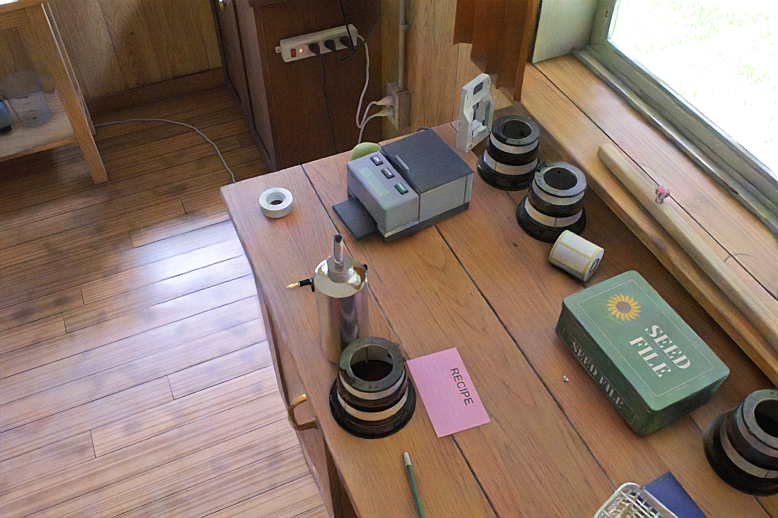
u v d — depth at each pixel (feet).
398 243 3.834
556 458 2.995
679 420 3.116
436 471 2.955
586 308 3.227
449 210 3.910
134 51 8.245
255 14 5.904
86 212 7.446
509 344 3.390
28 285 6.768
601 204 4.046
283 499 5.359
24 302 6.626
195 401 5.925
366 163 3.853
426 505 2.856
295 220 3.950
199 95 8.862
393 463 2.978
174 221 7.357
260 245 3.821
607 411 3.147
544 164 3.813
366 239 3.853
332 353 3.258
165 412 5.852
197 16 8.277
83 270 6.901
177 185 7.734
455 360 3.319
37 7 6.204
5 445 5.638
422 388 3.216
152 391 5.990
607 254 3.785
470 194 3.910
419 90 6.414
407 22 6.188
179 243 7.149
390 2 6.401
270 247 3.811
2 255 7.030
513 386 3.233
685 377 2.978
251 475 5.485
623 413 3.096
